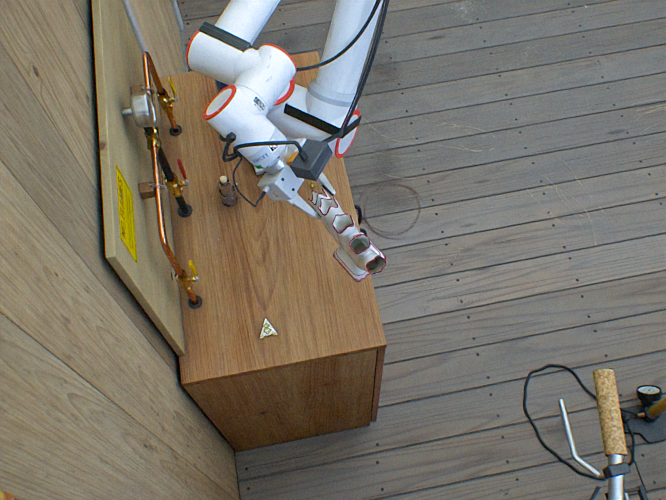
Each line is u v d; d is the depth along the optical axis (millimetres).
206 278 1611
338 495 2159
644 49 2902
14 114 834
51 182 923
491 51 2914
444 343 2365
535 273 2471
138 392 1172
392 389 2300
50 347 811
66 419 819
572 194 2607
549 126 2743
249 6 1304
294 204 1334
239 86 1240
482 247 2519
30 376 738
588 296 2428
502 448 2210
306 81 1854
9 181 780
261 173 1728
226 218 1678
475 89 2829
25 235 798
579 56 2893
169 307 1445
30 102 899
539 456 2197
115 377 1053
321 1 3055
